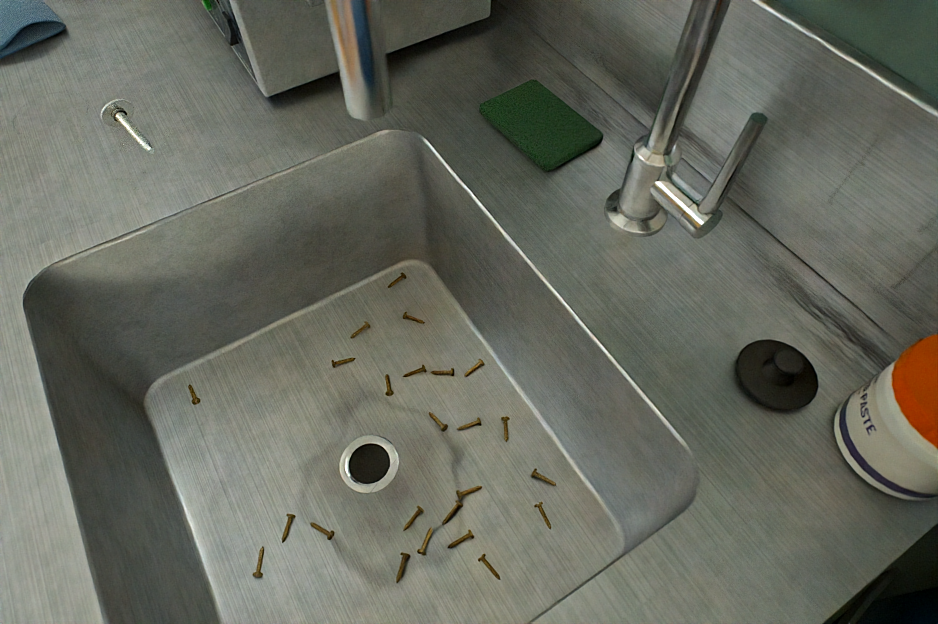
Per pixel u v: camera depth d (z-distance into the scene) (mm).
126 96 622
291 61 588
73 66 651
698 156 549
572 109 595
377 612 553
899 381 353
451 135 587
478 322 702
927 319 428
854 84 398
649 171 465
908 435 351
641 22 535
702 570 371
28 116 606
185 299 614
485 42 672
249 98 620
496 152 575
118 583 396
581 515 600
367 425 653
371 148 600
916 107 372
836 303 479
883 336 462
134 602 405
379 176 636
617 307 477
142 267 555
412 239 738
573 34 624
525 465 628
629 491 538
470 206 559
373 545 585
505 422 647
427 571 572
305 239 645
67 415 453
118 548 423
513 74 640
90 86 632
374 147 601
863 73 390
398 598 559
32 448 414
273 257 639
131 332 608
